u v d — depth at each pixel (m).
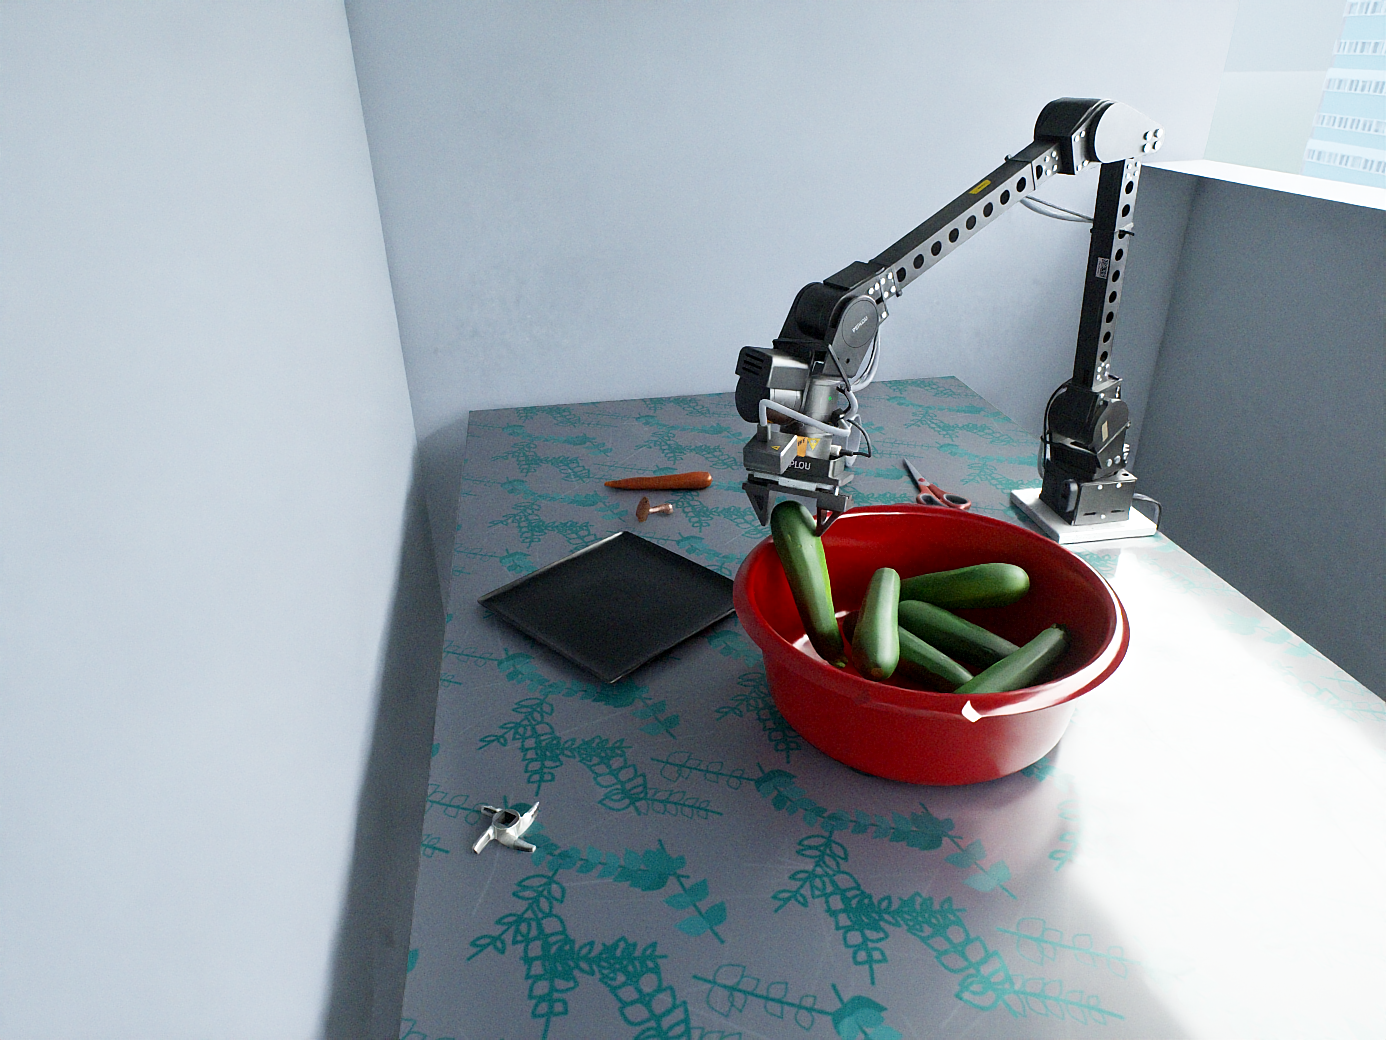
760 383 0.945
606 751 0.969
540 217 1.762
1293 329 1.789
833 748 0.923
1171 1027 0.698
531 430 1.758
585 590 1.230
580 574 1.270
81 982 0.403
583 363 1.904
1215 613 1.180
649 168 1.762
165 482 0.551
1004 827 0.870
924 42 1.759
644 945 0.764
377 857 1.061
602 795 0.913
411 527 1.674
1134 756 0.952
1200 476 2.069
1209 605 1.196
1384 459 1.633
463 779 0.936
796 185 1.829
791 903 0.798
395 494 1.514
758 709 1.025
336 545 1.013
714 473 1.575
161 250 0.587
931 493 1.470
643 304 1.874
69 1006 0.392
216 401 0.661
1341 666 1.764
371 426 1.342
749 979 0.735
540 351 1.876
